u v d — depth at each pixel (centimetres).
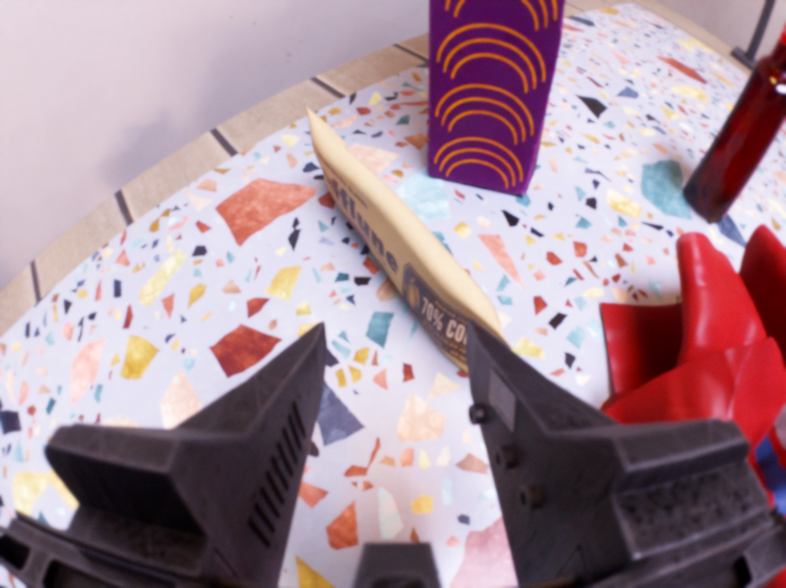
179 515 5.1
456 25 16.4
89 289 22.4
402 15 42.6
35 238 29.7
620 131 28.5
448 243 23.2
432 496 16.8
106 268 23.2
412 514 16.4
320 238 23.6
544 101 18.4
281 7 32.7
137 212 25.6
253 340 20.6
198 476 5.5
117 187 34.1
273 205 25.0
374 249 19.8
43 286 22.9
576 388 18.9
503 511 9.4
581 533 5.6
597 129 28.5
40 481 16.2
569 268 22.2
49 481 16.2
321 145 19.4
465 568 15.1
